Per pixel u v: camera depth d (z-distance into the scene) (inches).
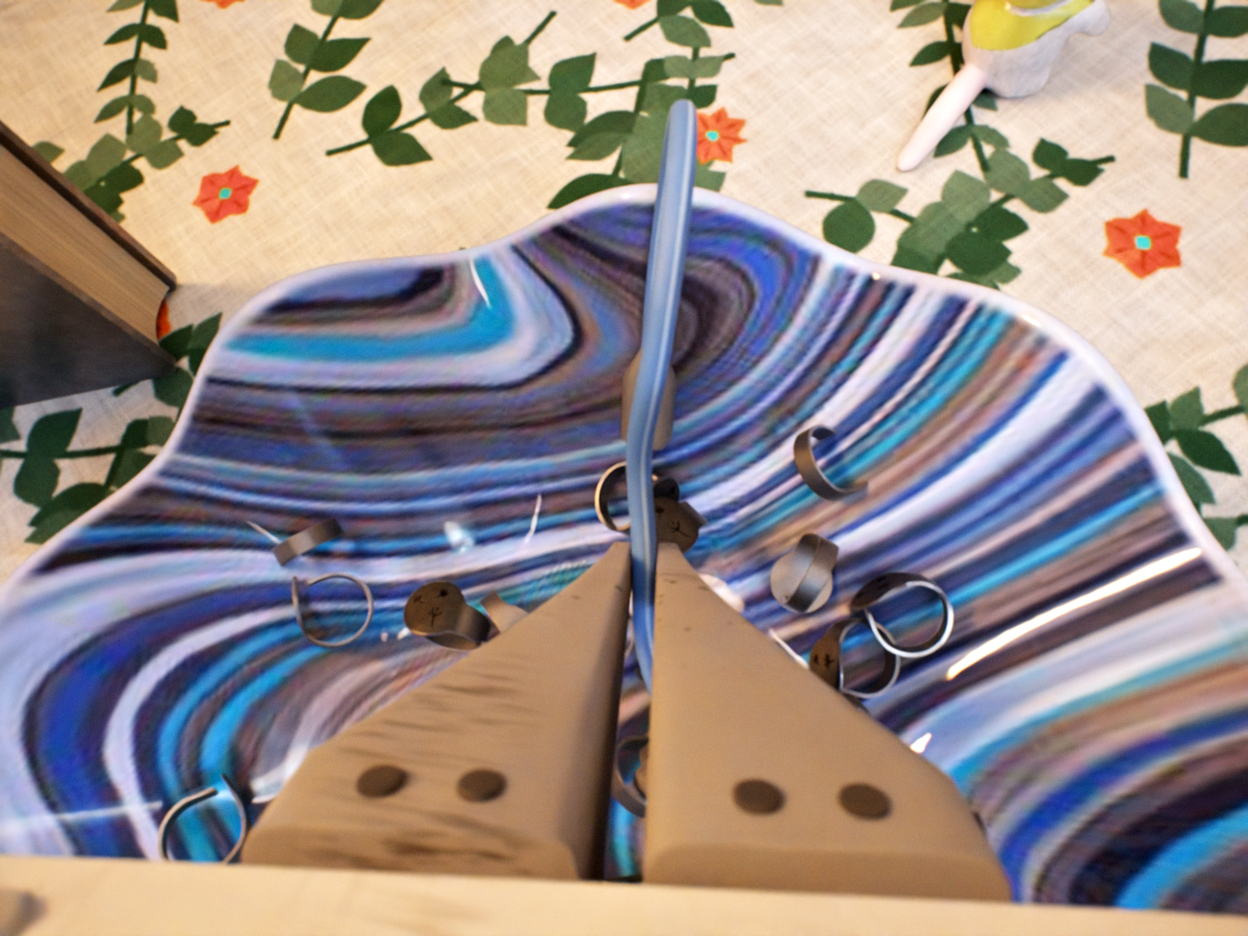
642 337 7.69
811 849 2.61
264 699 8.05
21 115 12.01
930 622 7.92
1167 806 6.19
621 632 5.02
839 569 8.18
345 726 8.38
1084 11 9.22
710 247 7.52
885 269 7.69
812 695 3.64
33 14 12.62
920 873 2.61
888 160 10.25
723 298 7.81
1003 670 7.47
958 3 10.86
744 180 10.38
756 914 2.23
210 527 8.33
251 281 10.70
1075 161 9.97
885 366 7.69
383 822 2.75
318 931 2.19
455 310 8.46
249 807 8.04
